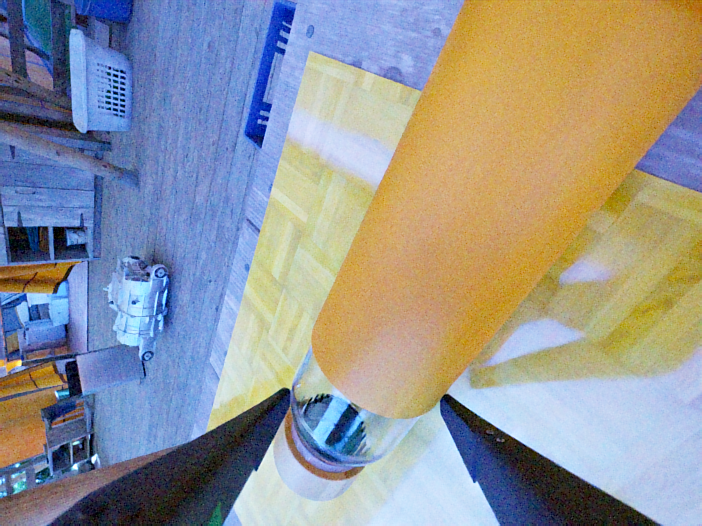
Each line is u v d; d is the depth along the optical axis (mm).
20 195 2650
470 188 89
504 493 87
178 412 2173
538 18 74
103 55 1999
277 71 1128
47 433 4569
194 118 1596
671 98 77
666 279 113
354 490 233
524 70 77
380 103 187
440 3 159
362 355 122
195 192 1669
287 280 264
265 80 770
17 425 4415
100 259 3374
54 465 4812
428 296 104
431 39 164
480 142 85
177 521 67
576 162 81
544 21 73
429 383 123
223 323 351
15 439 4519
